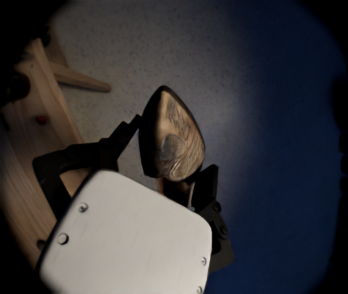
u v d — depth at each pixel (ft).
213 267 0.409
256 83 3.998
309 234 5.691
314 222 5.561
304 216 5.387
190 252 0.343
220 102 4.000
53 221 1.651
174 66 3.654
